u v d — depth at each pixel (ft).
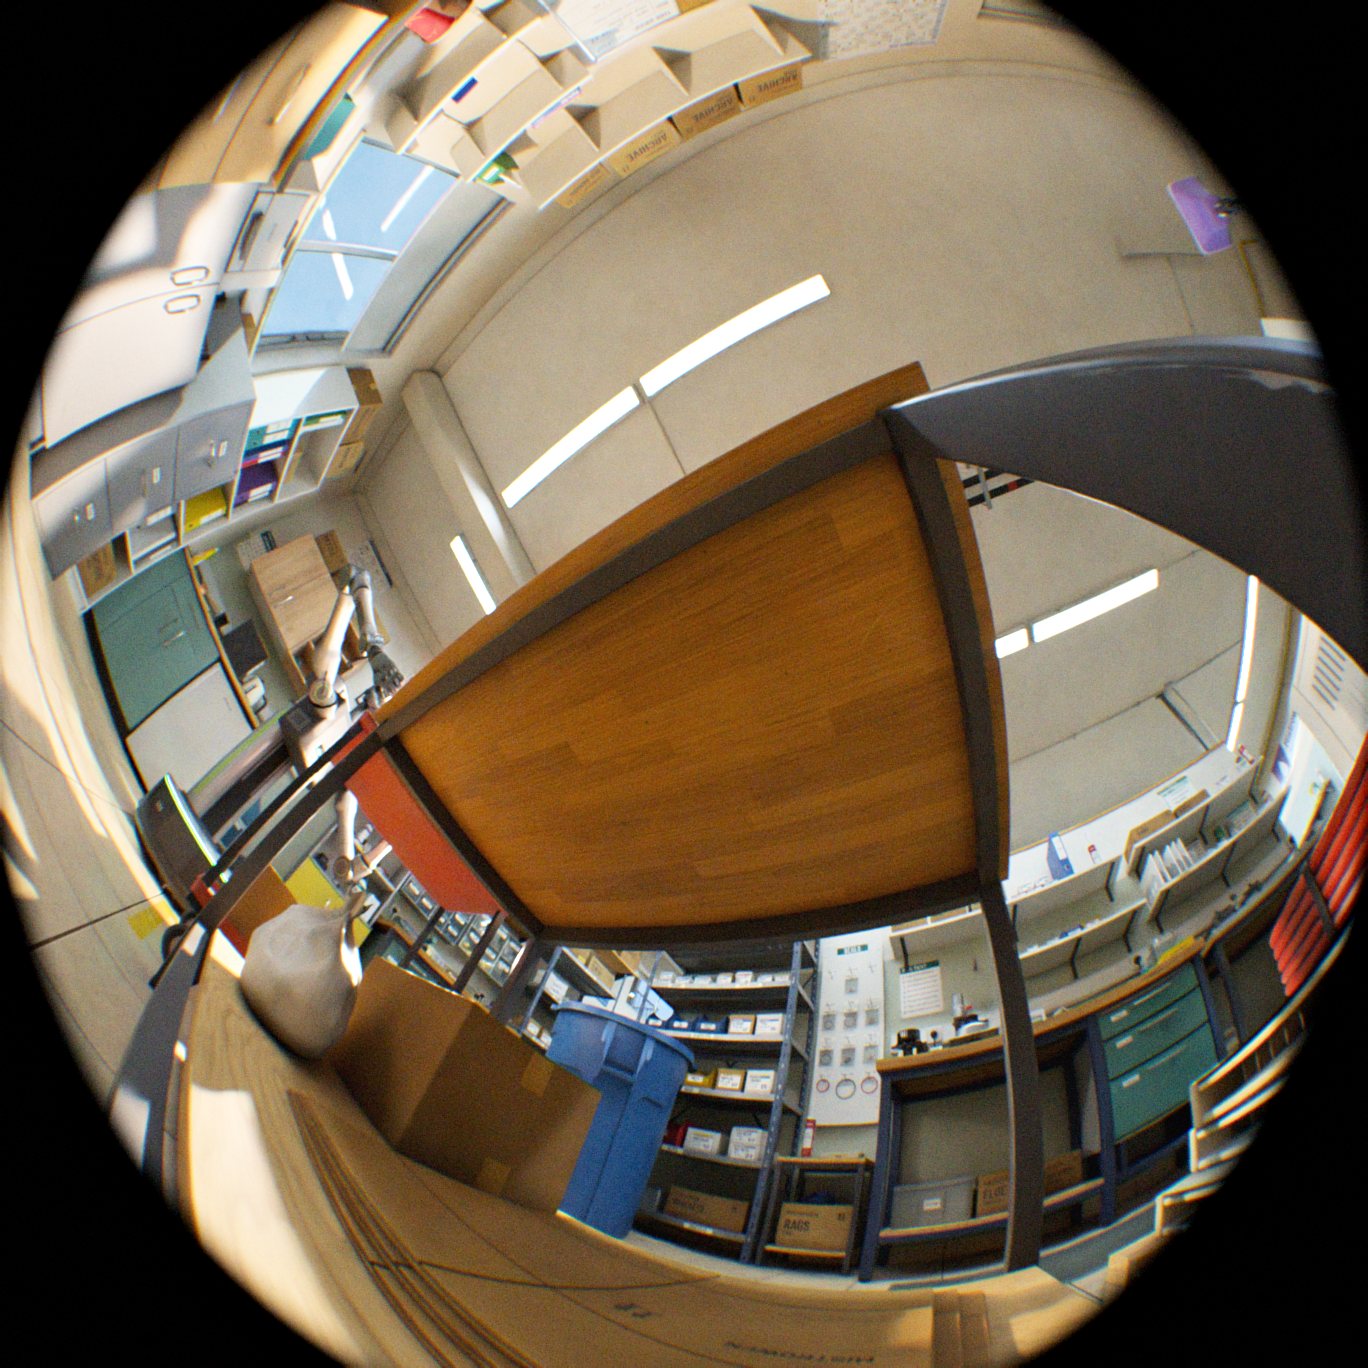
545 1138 1.261
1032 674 7.378
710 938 2.497
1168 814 3.853
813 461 1.172
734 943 2.414
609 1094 3.820
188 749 3.764
